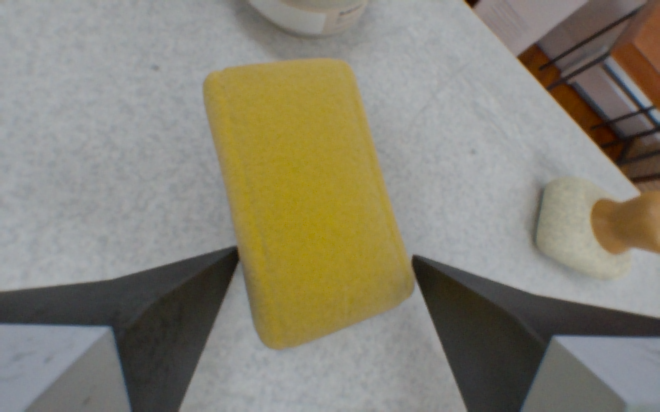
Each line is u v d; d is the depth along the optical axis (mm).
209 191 109
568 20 1189
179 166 107
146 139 106
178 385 58
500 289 66
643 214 112
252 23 129
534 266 145
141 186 103
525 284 141
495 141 155
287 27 127
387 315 118
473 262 135
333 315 81
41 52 102
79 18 108
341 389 107
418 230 131
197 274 64
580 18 1177
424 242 130
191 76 116
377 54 145
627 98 1209
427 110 146
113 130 104
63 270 91
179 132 110
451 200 139
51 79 102
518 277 141
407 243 128
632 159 936
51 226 93
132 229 99
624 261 131
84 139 101
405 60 149
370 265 86
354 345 112
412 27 155
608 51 809
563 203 137
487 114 158
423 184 136
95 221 96
